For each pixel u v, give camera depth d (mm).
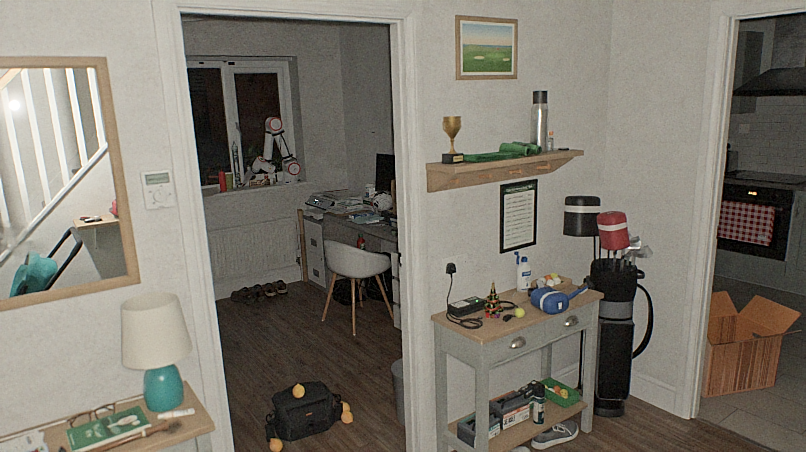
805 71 4364
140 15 1586
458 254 2480
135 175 1653
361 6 1975
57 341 1607
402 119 2215
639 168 2845
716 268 4991
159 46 1616
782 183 4388
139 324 1540
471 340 2251
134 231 1679
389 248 4988
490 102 2439
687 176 2645
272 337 4036
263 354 3770
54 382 1621
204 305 1832
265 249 4954
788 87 4337
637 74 2767
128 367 1568
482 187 2501
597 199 2717
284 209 5082
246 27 4593
